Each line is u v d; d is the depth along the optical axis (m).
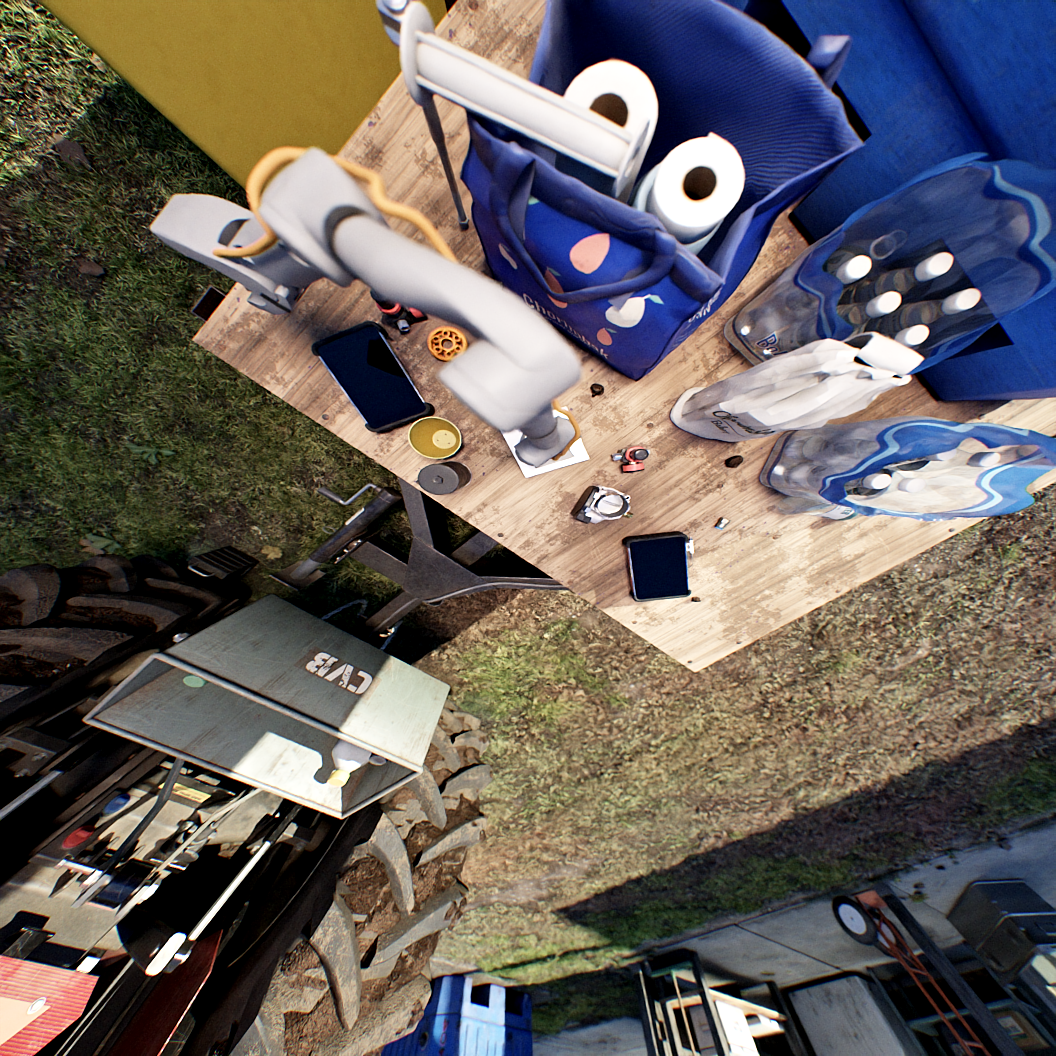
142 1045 0.625
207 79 0.598
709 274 0.323
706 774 1.930
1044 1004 2.618
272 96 0.650
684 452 0.674
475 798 1.085
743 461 0.682
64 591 0.848
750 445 0.670
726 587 0.796
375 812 0.904
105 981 0.751
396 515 1.257
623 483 0.698
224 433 1.192
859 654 1.591
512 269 0.475
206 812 0.844
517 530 0.736
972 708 1.751
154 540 1.338
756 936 2.727
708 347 0.603
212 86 0.609
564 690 1.667
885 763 1.893
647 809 2.059
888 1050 2.607
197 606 1.092
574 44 0.330
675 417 0.634
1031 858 2.309
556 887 2.415
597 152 0.284
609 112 0.306
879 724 1.772
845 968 2.978
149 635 0.927
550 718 1.752
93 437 1.198
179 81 0.589
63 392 1.141
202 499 1.289
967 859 2.308
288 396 0.629
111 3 0.489
